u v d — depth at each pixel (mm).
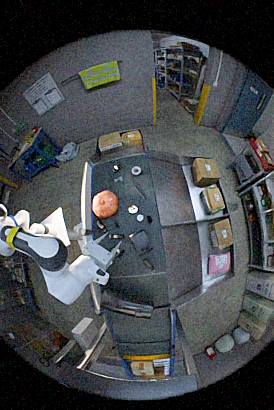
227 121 1369
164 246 701
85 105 1181
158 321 580
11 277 1230
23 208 1931
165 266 710
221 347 588
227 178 1523
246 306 868
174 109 2004
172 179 877
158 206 756
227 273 735
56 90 631
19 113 562
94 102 1177
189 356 205
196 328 1080
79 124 1548
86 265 313
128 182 804
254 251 1117
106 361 961
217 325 1009
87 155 1908
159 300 621
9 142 944
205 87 839
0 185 2217
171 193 832
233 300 1091
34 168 1779
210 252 805
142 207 757
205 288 651
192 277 729
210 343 880
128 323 597
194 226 847
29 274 1574
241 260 1234
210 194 778
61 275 259
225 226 721
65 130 1557
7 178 1574
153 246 701
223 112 1216
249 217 1225
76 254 1553
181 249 746
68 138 1788
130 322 598
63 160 1865
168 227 746
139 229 731
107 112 1457
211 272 735
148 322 586
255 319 514
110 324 607
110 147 1002
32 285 1514
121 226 747
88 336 392
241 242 1295
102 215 695
